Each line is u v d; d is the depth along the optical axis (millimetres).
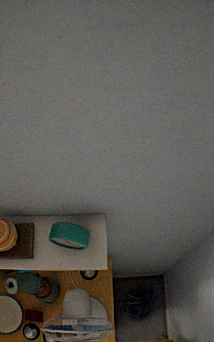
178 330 1536
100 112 423
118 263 1550
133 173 600
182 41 307
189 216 872
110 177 612
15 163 544
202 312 1122
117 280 2036
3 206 743
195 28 289
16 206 744
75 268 722
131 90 383
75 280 1186
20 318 1075
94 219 796
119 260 1468
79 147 505
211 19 275
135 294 1770
